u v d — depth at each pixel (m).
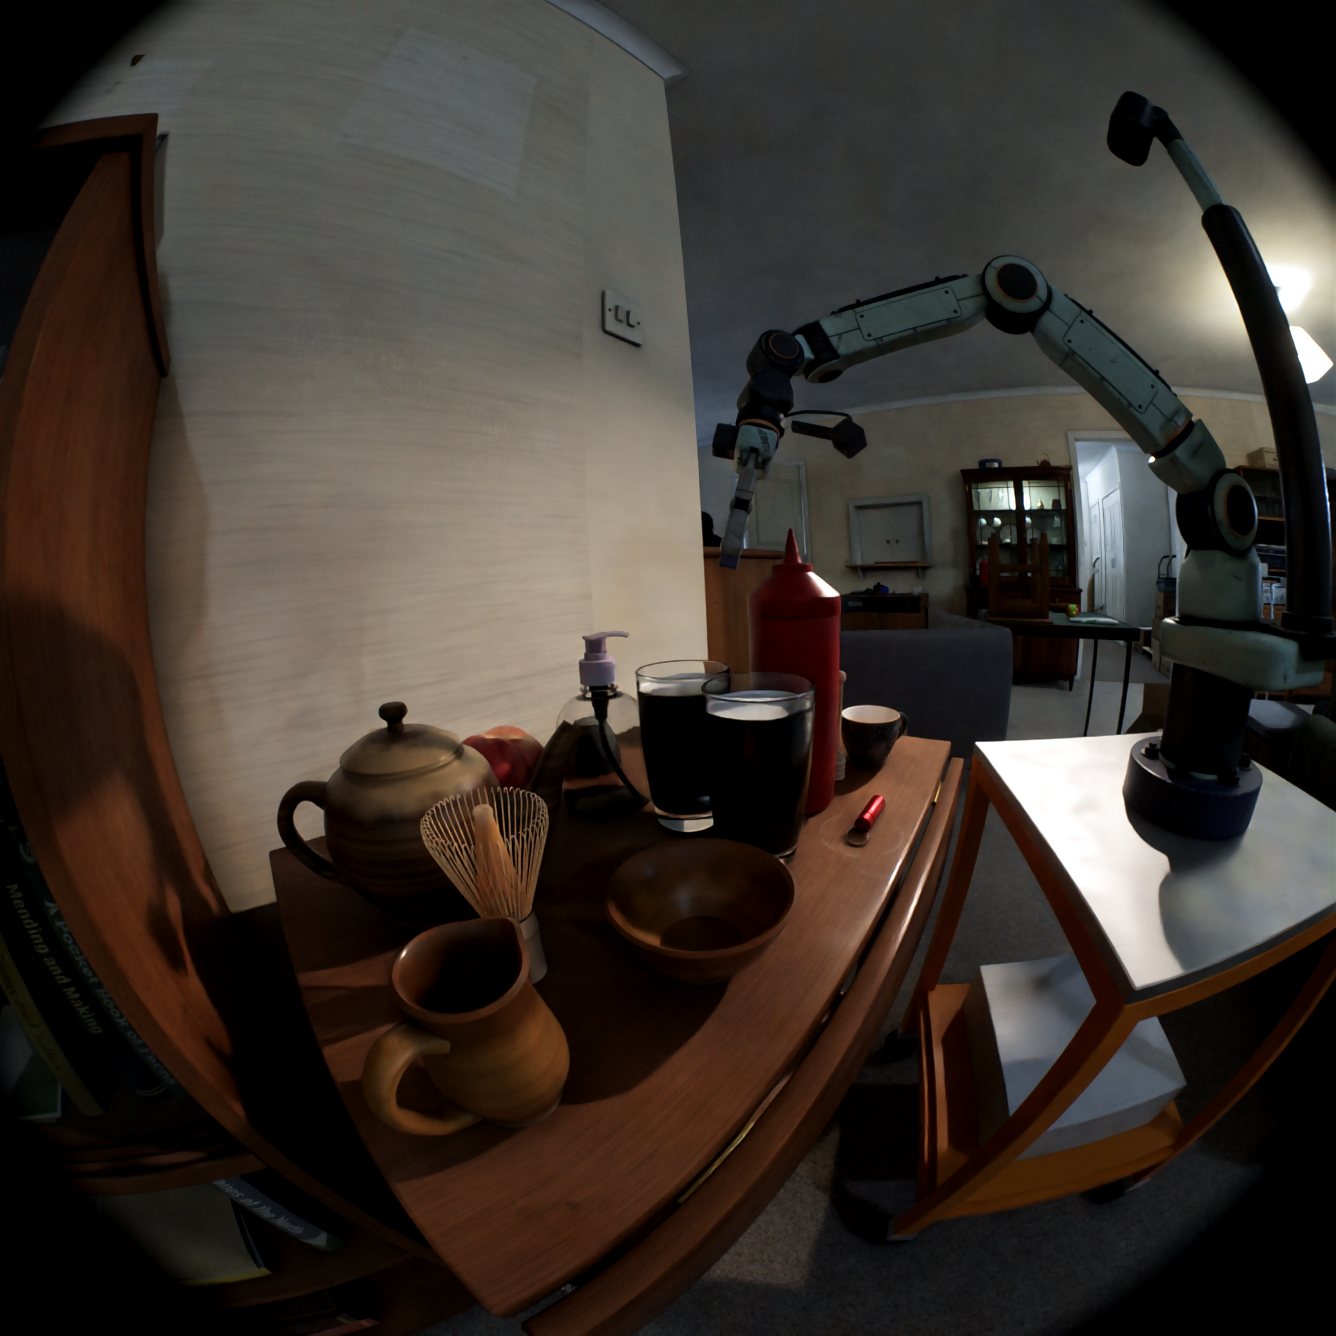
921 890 0.268
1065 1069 0.138
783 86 0.700
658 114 0.676
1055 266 1.243
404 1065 0.081
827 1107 0.170
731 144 1.001
